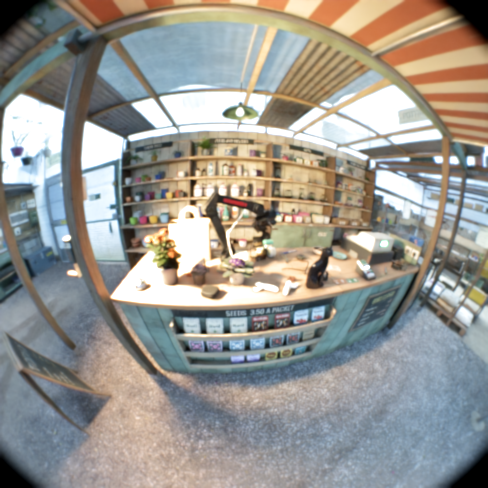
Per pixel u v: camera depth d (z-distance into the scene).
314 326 0.773
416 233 3.471
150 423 0.476
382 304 0.954
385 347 1.019
